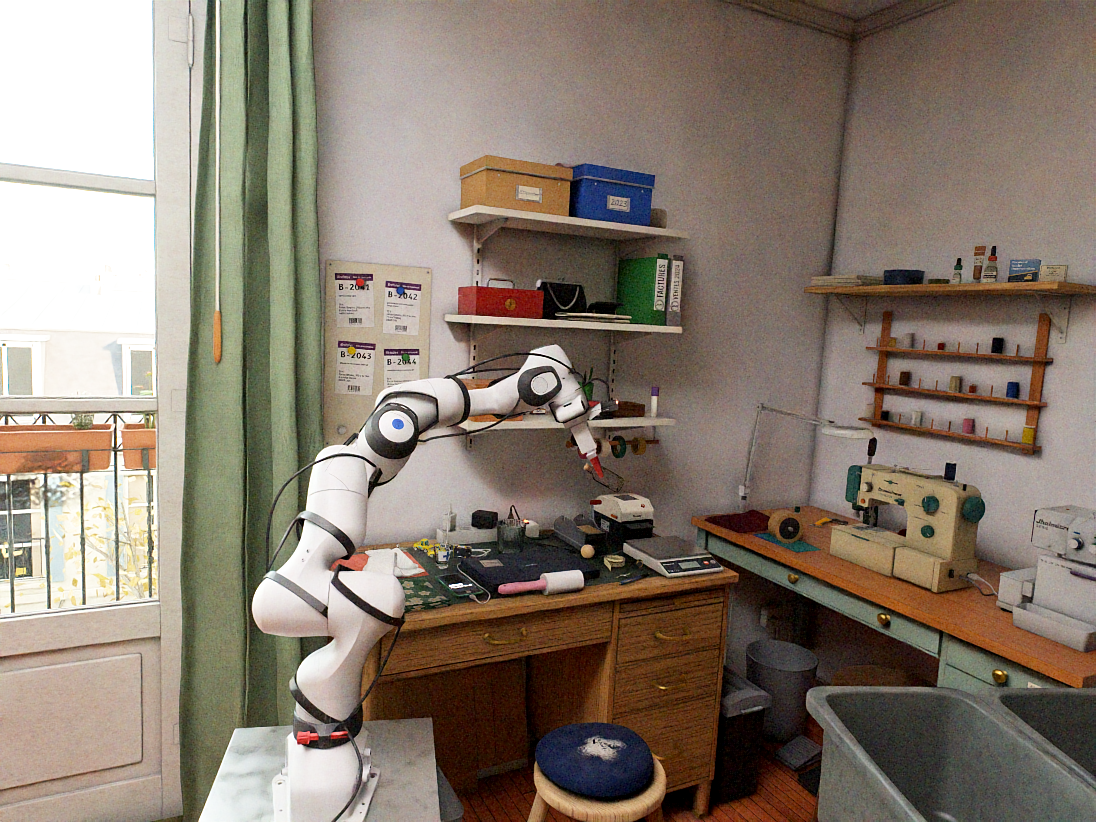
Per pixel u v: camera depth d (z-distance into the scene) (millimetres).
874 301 2695
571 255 2346
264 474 1816
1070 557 1771
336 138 1980
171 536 1925
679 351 2587
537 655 2306
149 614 1926
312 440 1844
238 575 1771
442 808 1923
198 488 1761
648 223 2181
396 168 2062
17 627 1795
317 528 1305
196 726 1820
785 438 2872
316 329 1802
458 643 1714
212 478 1743
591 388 2284
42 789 1875
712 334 2644
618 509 2273
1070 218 2106
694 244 2558
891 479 2139
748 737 2234
